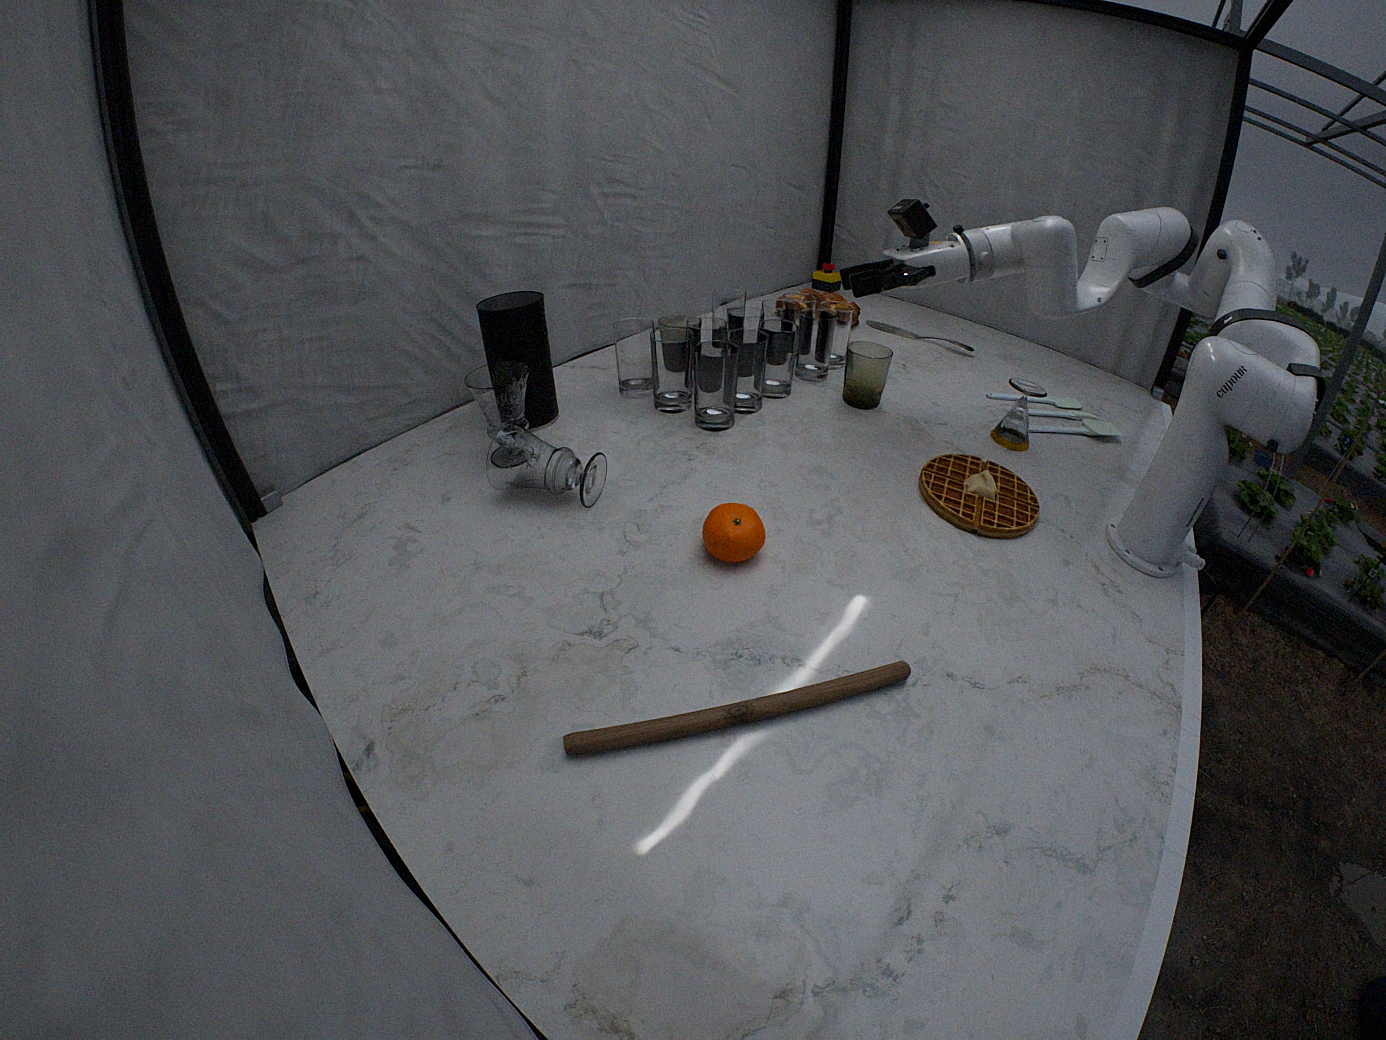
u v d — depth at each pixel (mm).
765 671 450
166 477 271
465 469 689
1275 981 498
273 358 552
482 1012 180
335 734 364
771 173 1194
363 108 477
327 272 563
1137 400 1014
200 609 220
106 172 237
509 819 332
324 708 382
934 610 507
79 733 65
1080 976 220
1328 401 1689
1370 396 4854
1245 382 376
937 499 630
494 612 491
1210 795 992
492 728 391
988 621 494
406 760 358
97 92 185
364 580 513
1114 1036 178
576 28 637
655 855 320
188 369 434
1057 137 935
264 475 597
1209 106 625
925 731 399
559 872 304
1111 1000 199
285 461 620
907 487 678
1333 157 1686
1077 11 700
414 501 629
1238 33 1090
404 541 567
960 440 787
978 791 352
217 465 880
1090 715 396
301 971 90
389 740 369
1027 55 851
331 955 114
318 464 674
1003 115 989
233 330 483
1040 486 693
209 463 508
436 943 220
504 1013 203
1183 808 307
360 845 259
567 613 495
